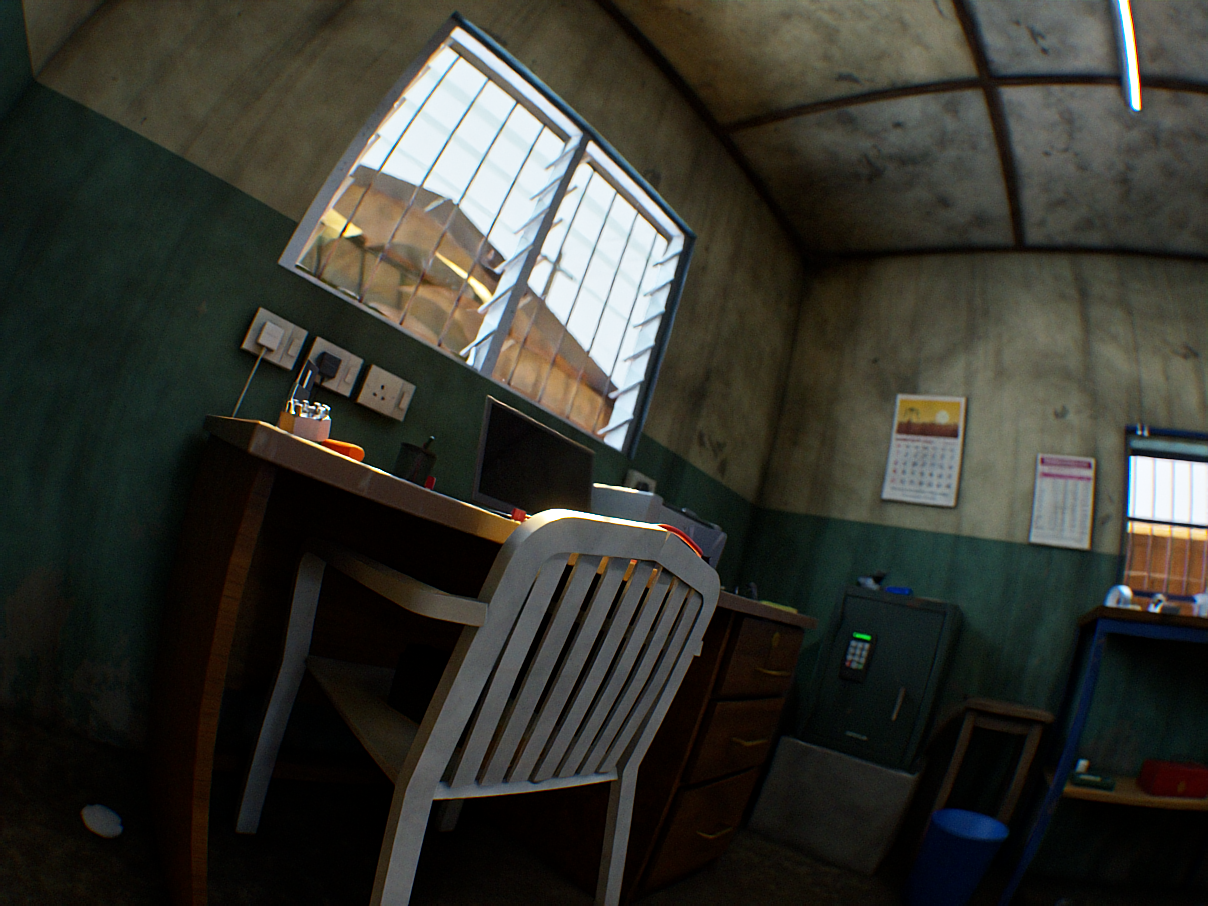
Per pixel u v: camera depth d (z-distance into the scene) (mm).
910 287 2206
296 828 801
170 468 820
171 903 404
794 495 2298
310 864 707
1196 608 872
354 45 945
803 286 2629
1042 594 1447
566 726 653
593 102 1508
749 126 1880
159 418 796
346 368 1049
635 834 934
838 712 1488
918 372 2072
